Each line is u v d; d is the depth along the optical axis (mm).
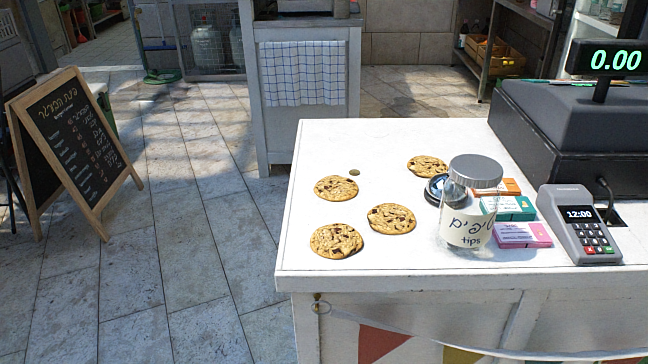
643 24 1518
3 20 2533
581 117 710
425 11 3968
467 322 764
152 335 1558
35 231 1969
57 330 1572
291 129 2338
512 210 739
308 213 777
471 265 655
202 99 3559
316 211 781
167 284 1778
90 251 1958
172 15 3571
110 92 3767
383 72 4066
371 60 4238
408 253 682
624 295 704
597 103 719
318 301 674
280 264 666
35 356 1472
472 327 772
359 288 660
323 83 2113
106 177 2103
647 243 686
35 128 1692
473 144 993
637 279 649
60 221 2156
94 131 2077
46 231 2087
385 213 756
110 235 2057
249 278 1804
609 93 759
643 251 670
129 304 1685
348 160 938
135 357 1477
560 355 742
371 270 652
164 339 1543
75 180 1879
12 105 1605
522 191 825
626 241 692
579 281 650
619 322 766
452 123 1092
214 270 1847
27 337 1542
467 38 3851
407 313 750
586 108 705
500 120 986
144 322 1609
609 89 777
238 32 3747
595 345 806
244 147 2811
